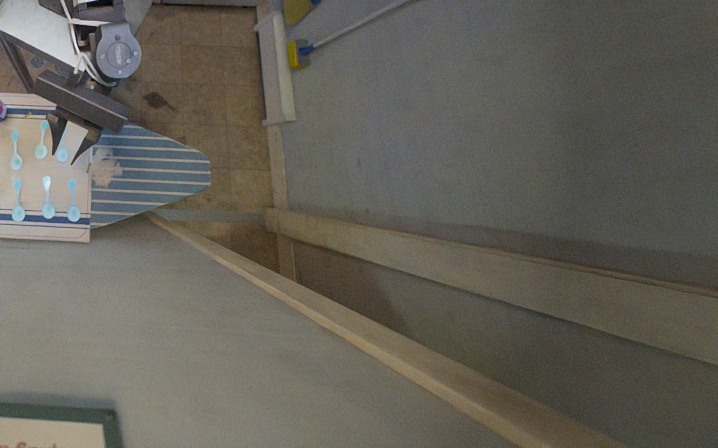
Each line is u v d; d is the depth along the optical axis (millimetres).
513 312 657
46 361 216
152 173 586
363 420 175
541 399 614
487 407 177
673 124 491
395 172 909
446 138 789
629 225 526
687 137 480
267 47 1472
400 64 909
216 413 175
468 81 750
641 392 508
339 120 1109
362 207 1007
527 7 657
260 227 1413
